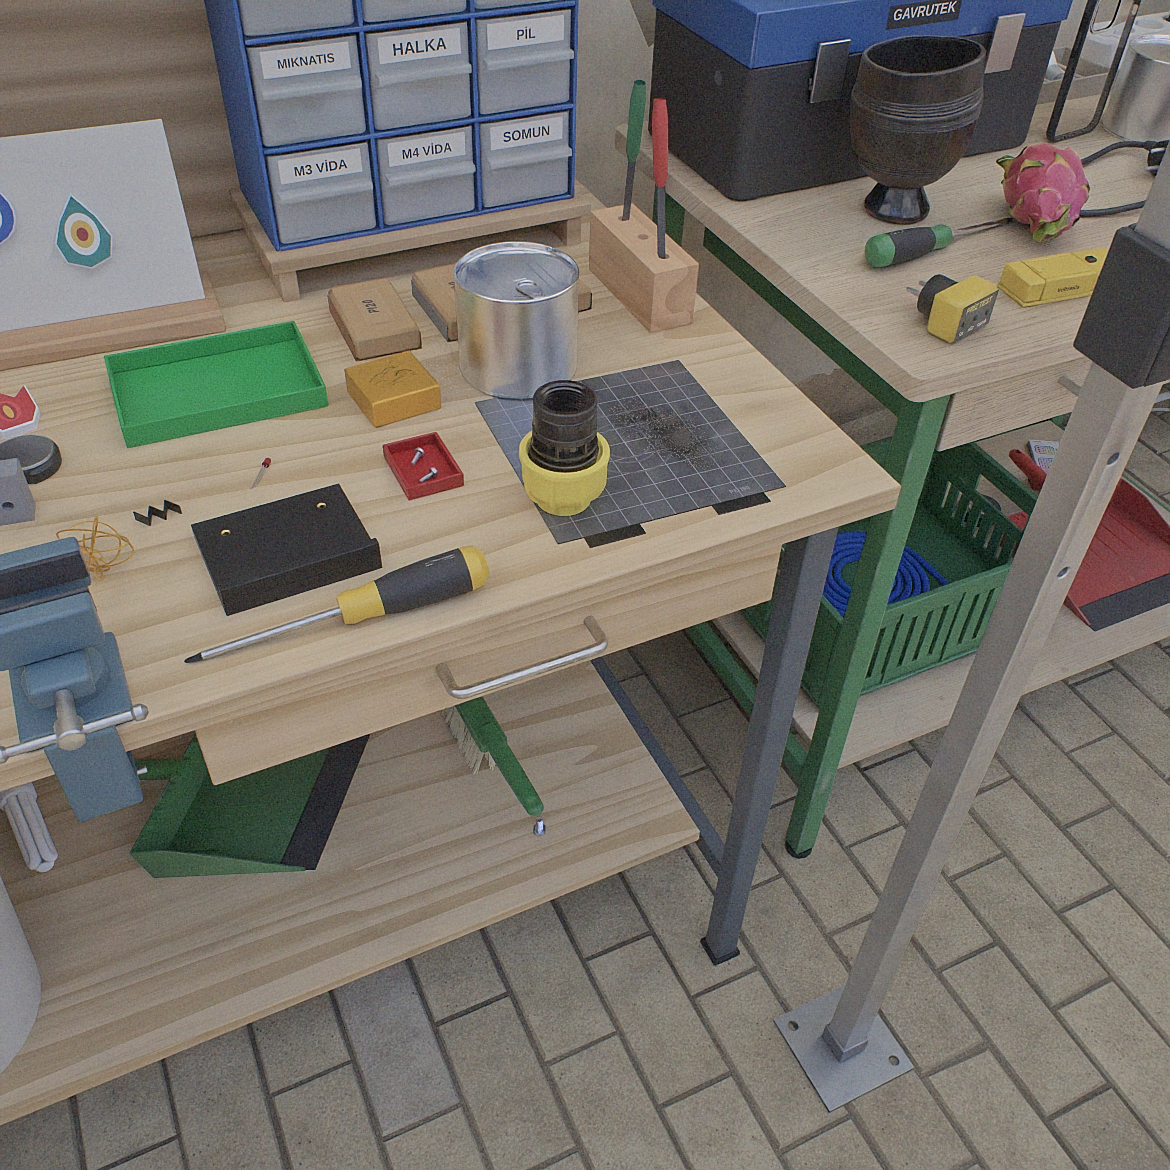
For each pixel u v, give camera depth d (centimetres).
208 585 77.8
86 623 65.7
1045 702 176.0
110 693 69.0
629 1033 136.0
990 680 88.1
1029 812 161.1
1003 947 146.2
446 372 97.5
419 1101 129.5
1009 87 124.3
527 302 88.6
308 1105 128.8
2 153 91.0
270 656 73.2
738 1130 128.3
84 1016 116.1
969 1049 136.4
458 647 82.1
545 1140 127.0
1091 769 166.8
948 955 144.6
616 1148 126.5
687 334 103.2
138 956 120.9
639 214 107.1
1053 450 192.5
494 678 81.4
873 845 156.1
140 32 99.6
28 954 114.6
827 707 134.0
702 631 162.5
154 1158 124.3
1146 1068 134.9
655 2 120.7
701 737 168.9
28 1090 110.6
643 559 81.0
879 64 112.1
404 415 92.0
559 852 131.7
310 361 94.6
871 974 120.2
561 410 81.5
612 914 147.3
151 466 87.0
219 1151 125.1
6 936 107.0
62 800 134.9
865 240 113.2
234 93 98.9
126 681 70.6
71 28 97.2
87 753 67.3
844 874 152.7
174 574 78.4
